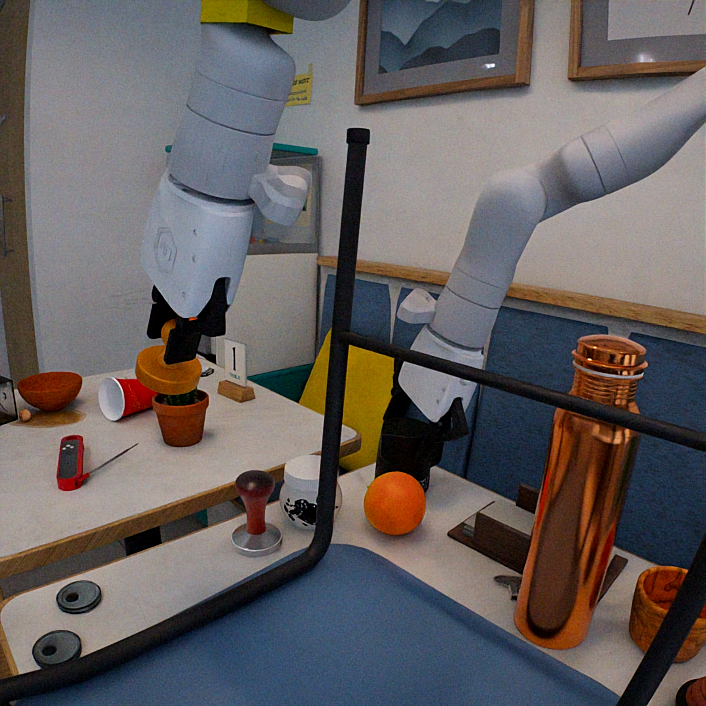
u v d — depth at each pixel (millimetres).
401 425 735
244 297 1486
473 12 1118
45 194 1390
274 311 1573
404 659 414
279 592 489
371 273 1427
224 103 334
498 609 493
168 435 798
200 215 376
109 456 757
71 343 1546
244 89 329
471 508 679
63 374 960
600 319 990
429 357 428
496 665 409
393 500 574
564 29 989
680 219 903
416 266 1388
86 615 444
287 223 374
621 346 378
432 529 629
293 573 497
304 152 1511
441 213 1302
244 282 1475
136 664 384
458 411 621
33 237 1395
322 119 1564
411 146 1335
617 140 478
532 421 1113
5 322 2303
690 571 289
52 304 1479
